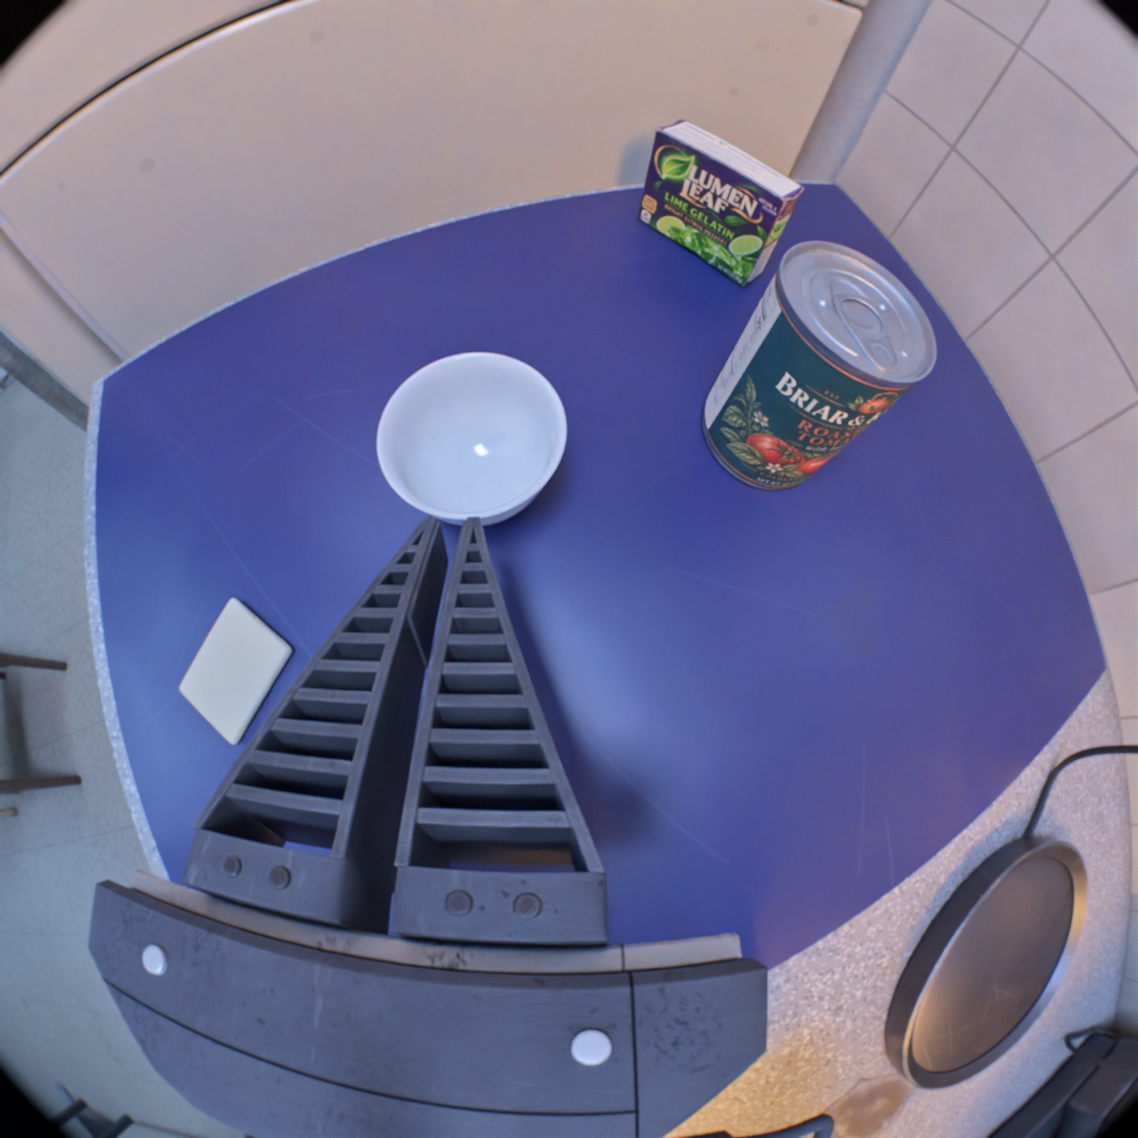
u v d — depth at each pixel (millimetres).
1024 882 182
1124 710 224
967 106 173
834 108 280
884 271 155
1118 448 196
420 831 83
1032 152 153
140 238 181
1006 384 272
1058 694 227
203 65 110
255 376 231
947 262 272
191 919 56
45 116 67
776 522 234
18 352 198
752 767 205
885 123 243
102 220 152
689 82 234
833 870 195
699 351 255
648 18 178
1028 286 217
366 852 84
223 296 263
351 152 214
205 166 169
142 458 214
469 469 217
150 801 173
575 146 272
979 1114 140
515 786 90
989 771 212
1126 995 152
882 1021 173
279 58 132
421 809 83
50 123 74
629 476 233
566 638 213
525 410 204
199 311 261
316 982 53
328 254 280
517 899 71
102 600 193
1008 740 217
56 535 1038
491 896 71
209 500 212
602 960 72
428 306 249
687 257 274
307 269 253
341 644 115
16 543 1007
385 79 176
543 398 187
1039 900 179
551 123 247
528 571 218
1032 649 233
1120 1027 138
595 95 233
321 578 209
